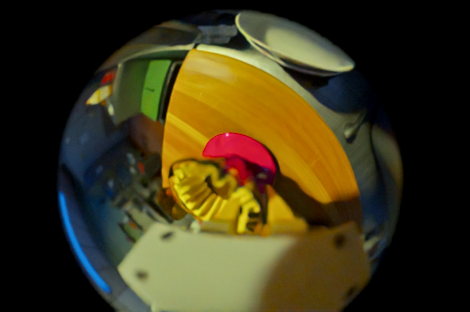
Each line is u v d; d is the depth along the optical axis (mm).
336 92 56
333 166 94
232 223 61
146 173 1764
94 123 712
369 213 99
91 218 1024
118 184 1682
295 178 132
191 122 143
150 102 519
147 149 2123
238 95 96
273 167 125
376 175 63
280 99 82
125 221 1669
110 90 212
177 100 124
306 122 84
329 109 80
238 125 121
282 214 63
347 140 87
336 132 93
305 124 86
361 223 96
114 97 266
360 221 96
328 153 89
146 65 271
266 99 88
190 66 80
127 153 1947
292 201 157
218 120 126
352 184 86
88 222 876
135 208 2112
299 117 85
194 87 103
